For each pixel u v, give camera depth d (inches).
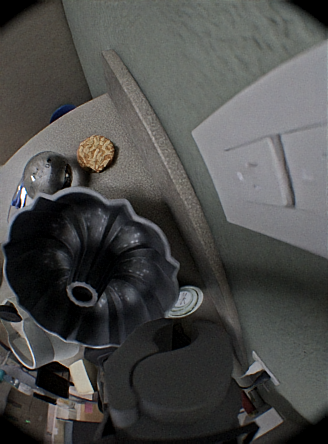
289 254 2.55
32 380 17.90
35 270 7.02
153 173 8.20
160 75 3.05
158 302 8.14
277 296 3.52
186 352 2.36
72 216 8.09
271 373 5.95
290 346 3.17
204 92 2.36
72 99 22.99
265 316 4.81
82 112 7.06
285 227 2.23
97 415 41.96
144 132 5.41
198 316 13.19
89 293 6.50
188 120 3.59
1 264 6.81
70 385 35.09
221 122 2.38
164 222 10.07
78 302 5.79
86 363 10.42
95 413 43.81
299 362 2.52
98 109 7.30
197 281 11.94
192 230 6.91
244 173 2.64
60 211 7.11
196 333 3.66
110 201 5.38
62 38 6.48
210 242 6.68
